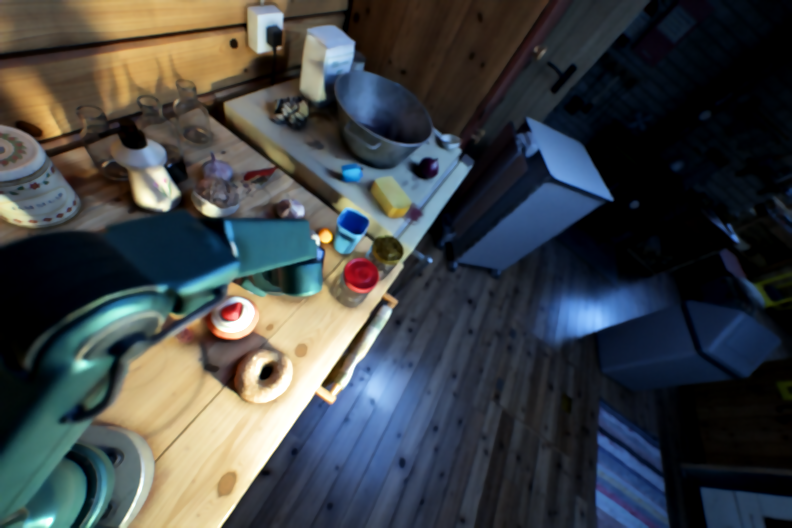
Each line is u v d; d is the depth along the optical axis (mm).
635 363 1886
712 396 2172
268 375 493
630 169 2402
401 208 699
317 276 330
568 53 1518
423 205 824
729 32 2127
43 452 161
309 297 589
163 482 383
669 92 2467
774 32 2037
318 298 597
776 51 1895
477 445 1426
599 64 2553
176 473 392
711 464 1940
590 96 2721
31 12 399
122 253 154
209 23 605
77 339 128
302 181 728
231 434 436
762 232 4570
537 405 1701
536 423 1638
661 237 3238
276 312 548
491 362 1704
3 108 435
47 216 443
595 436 1782
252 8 652
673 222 2745
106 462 310
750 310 3010
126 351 143
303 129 741
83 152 533
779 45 2063
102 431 349
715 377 1712
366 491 1139
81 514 281
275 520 988
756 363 1603
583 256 2775
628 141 2414
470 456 1385
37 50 438
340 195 698
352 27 957
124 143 428
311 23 842
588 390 1946
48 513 239
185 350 460
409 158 880
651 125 2664
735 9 2047
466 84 915
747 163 2538
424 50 906
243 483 416
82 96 505
